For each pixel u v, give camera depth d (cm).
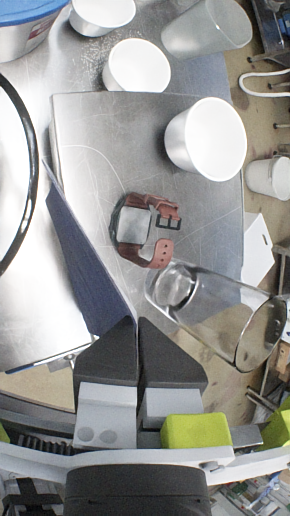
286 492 288.4
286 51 122.3
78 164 24.2
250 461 7.7
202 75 38.7
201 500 5.9
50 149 30.9
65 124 22.5
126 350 11.9
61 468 7.0
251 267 175.7
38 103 28.4
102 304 23.0
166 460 6.7
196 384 10.2
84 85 30.5
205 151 29.8
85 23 23.3
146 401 9.5
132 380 9.9
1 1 13.2
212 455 6.9
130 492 5.6
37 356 36.4
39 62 26.5
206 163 29.4
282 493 297.7
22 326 34.4
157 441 8.6
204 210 33.1
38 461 6.9
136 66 31.8
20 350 34.9
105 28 24.4
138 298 31.3
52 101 21.3
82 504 5.4
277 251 188.2
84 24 23.7
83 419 8.6
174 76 36.3
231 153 27.5
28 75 26.5
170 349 12.5
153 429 9.5
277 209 200.8
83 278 25.5
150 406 9.3
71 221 21.8
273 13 129.4
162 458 6.7
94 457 6.8
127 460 6.6
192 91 38.6
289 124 165.7
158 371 10.6
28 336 35.1
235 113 24.6
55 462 7.0
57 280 35.6
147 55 29.3
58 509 19.7
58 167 23.8
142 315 32.2
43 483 23.8
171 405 9.4
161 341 13.2
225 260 37.3
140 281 30.9
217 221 34.7
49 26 21.1
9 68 24.9
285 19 126.4
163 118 27.3
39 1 14.9
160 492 5.7
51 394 138.2
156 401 9.5
